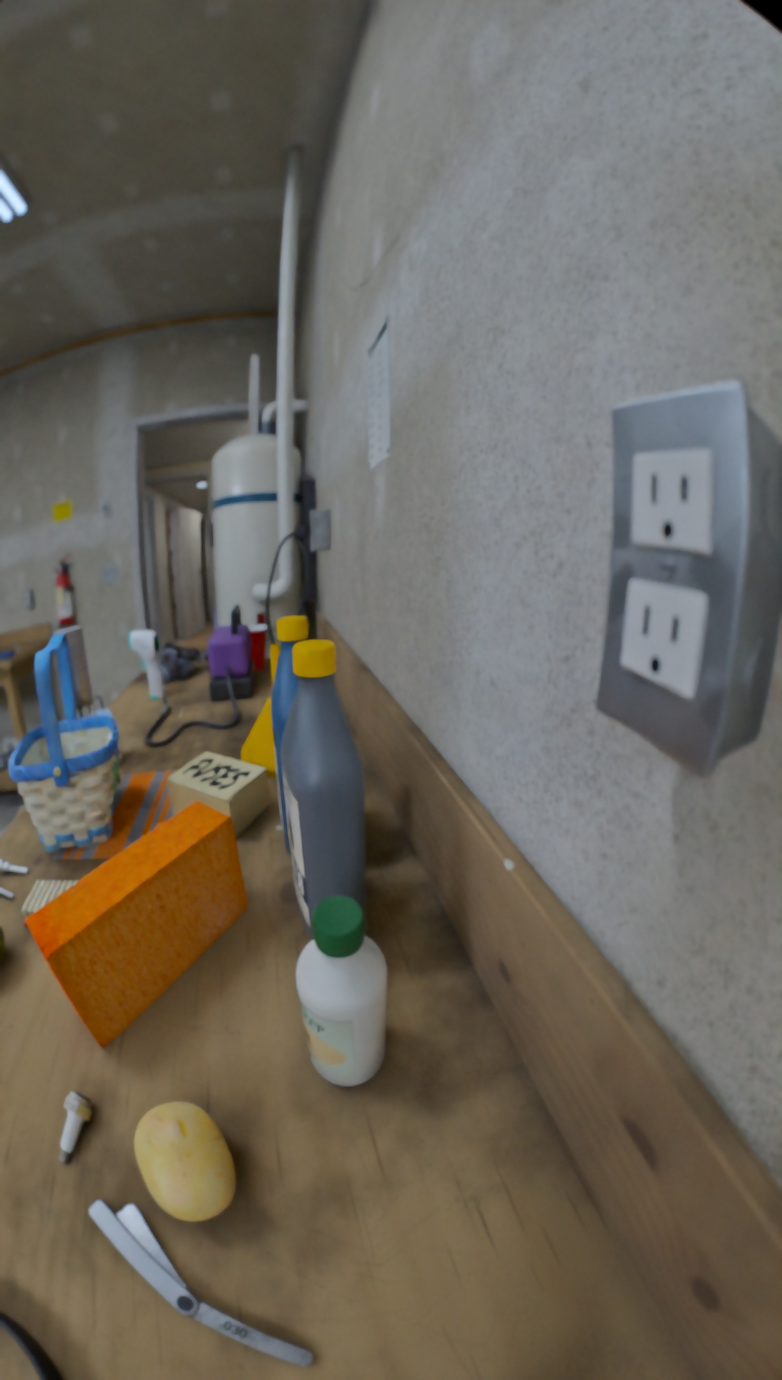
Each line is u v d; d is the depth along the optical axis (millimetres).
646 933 164
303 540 1409
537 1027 217
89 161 478
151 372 1885
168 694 992
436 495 391
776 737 98
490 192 185
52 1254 64
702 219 62
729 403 65
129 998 247
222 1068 229
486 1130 190
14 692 1756
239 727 799
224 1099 207
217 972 308
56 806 388
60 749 373
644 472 102
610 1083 143
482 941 300
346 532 866
